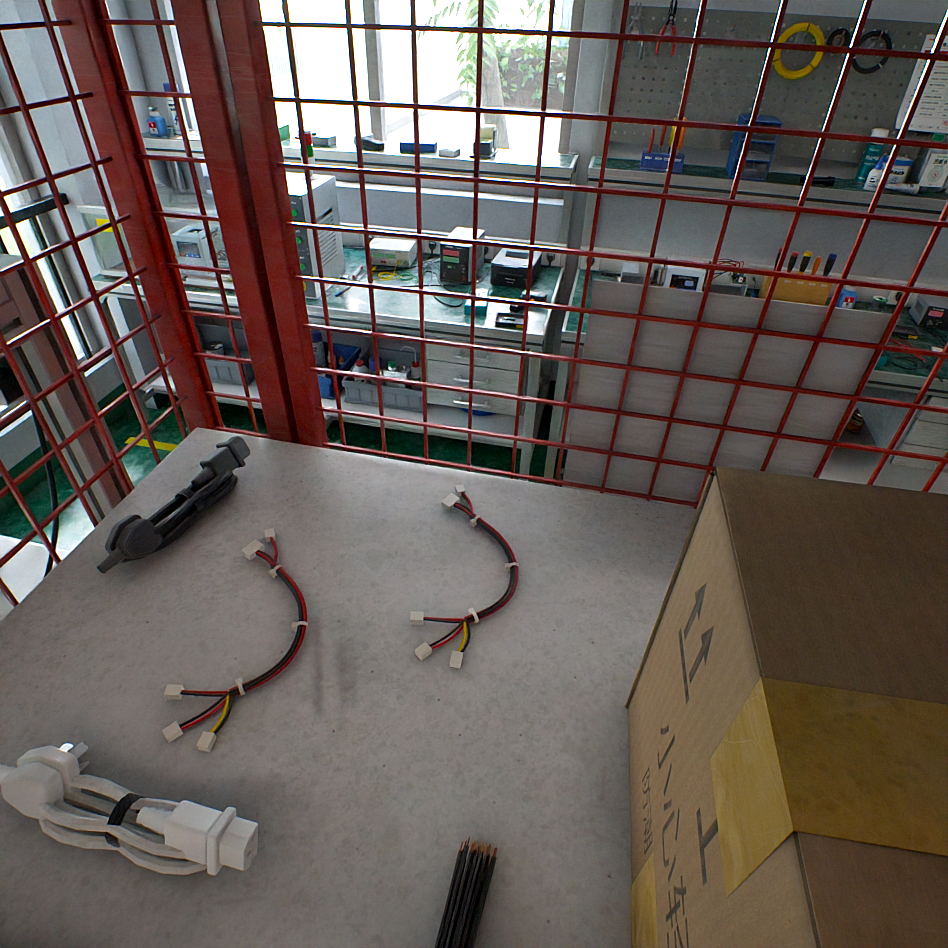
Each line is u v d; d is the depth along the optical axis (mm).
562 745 400
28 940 308
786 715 186
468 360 2353
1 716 404
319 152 2448
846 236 2469
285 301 577
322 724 408
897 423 2250
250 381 2979
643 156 2276
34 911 318
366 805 368
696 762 251
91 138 2493
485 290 2408
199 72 460
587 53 2286
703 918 216
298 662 445
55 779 343
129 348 2963
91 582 498
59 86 2304
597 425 607
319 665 443
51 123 2321
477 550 538
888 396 2349
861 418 2710
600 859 347
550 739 403
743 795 196
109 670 435
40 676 429
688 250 2651
